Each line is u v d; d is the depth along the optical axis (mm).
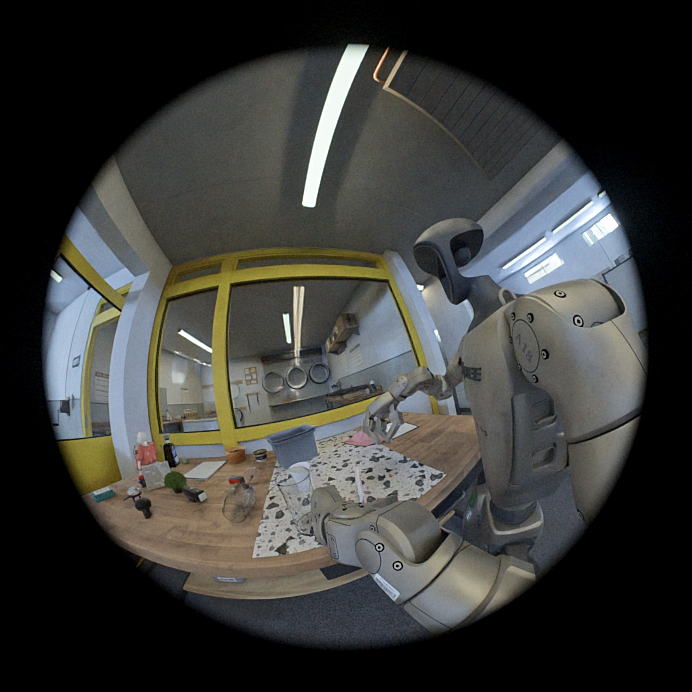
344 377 3698
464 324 1879
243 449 545
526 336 56
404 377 356
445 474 238
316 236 1198
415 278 2258
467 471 230
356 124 297
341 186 757
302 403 4413
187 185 306
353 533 60
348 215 1039
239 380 3986
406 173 655
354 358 2925
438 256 177
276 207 800
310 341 4566
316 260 1641
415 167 593
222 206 598
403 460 371
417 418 701
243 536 119
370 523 58
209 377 3659
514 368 84
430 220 1134
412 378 338
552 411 55
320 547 121
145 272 477
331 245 1352
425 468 294
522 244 1587
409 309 1431
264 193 654
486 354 116
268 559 81
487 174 383
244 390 3970
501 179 433
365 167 617
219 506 190
